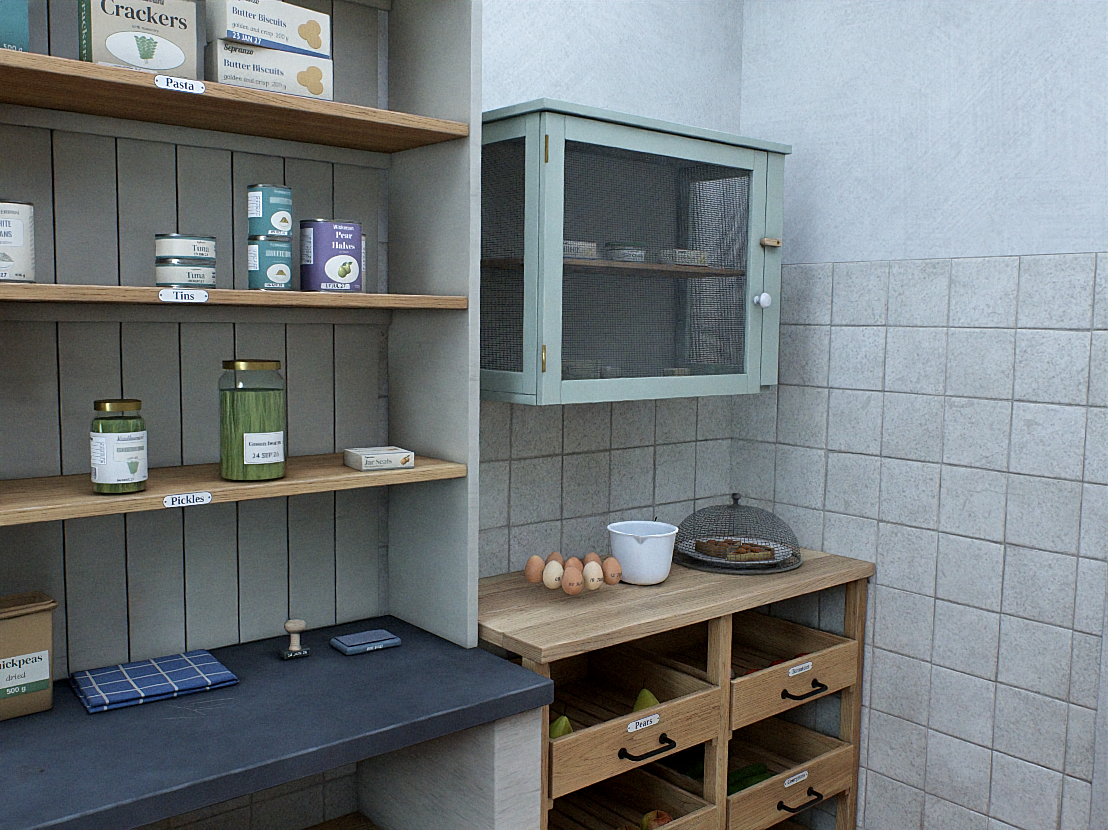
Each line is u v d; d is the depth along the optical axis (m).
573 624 1.882
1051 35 2.042
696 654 2.564
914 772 2.355
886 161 2.339
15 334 1.582
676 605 2.017
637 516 2.523
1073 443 2.046
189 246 1.498
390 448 1.818
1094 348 2.005
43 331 1.607
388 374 2.020
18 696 1.506
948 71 2.213
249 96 1.515
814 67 2.475
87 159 1.629
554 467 2.334
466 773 1.741
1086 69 1.994
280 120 1.650
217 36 1.528
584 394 1.953
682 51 2.500
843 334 2.446
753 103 2.622
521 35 2.182
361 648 1.820
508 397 1.963
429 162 1.872
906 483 2.336
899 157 2.313
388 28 1.958
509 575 2.235
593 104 2.328
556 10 2.238
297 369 1.893
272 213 1.578
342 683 1.673
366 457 1.726
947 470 2.257
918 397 2.302
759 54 2.600
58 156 1.601
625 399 2.025
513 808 1.705
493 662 1.786
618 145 1.959
